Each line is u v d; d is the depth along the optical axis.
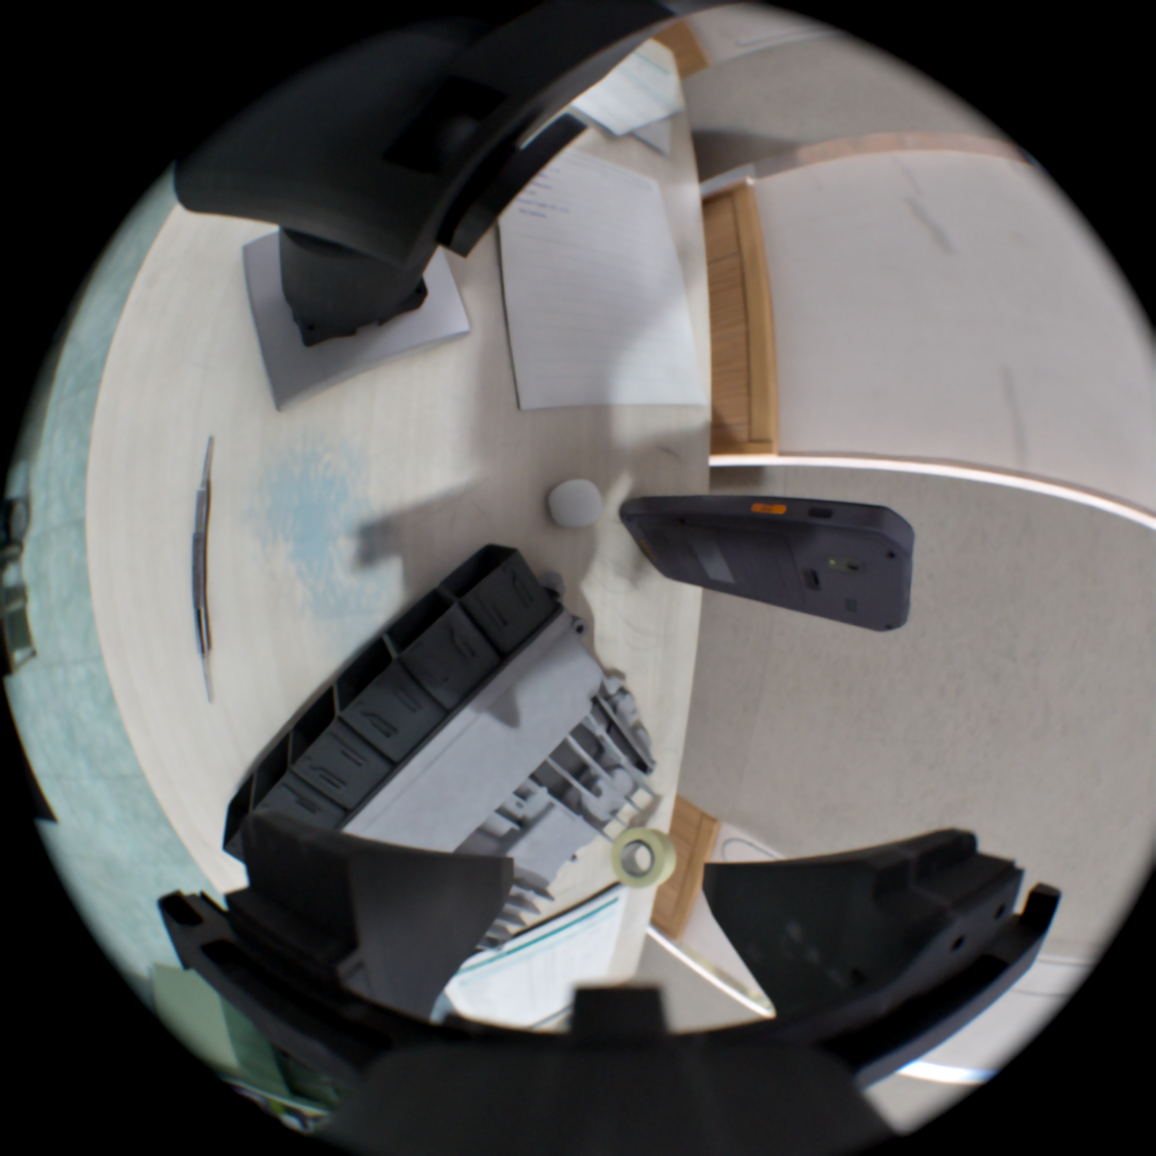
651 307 0.203
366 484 0.132
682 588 0.275
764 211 0.230
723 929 0.076
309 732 0.124
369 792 0.115
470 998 0.208
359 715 0.110
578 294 0.170
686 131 0.174
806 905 0.050
